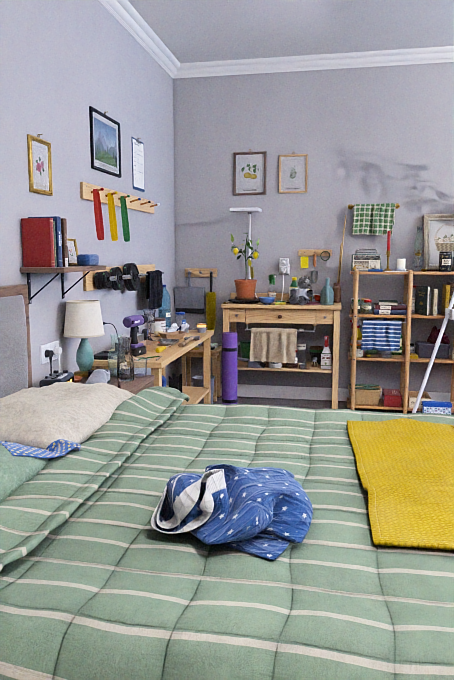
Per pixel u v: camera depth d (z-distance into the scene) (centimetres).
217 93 459.9
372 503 137.9
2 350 223.4
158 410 216.9
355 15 362.7
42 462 157.5
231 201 469.1
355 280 419.3
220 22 373.4
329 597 103.7
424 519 130.4
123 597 101.7
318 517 135.1
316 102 446.9
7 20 235.0
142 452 180.6
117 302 359.8
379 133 441.4
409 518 131.0
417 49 421.1
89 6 310.1
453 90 427.9
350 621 95.5
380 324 418.4
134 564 115.3
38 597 102.3
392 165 442.7
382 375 465.0
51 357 270.9
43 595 102.9
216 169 468.0
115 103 348.9
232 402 424.6
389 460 168.0
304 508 126.3
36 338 263.9
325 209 456.2
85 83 307.6
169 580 109.3
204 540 117.1
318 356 455.1
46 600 101.4
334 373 431.3
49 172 269.8
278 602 101.9
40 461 156.9
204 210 474.2
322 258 461.6
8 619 97.3
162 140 442.1
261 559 116.2
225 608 98.9
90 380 255.8
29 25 251.5
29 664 91.1
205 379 428.8
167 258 462.5
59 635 93.7
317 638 91.1
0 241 234.0
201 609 98.9
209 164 468.5
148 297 392.7
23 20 246.7
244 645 90.1
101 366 323.7
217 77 458.3
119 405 209.4
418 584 107.6
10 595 103.1
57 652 92.1
